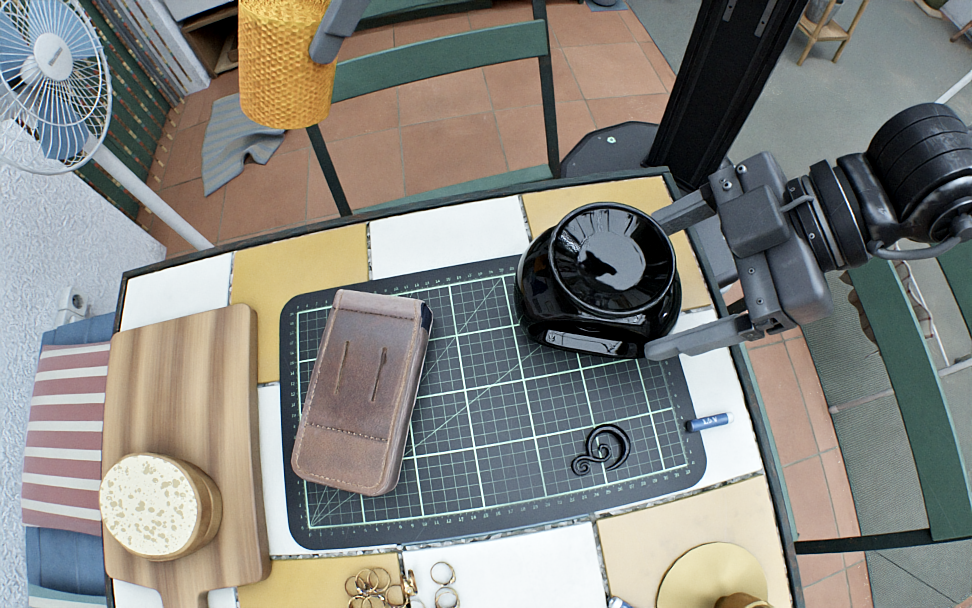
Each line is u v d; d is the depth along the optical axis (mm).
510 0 1734
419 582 314
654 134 1056
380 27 1701
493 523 328
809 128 1387
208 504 305
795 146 1352
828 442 982
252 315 396
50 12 402
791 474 962
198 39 1495
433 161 1376
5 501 569
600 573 311
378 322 353
